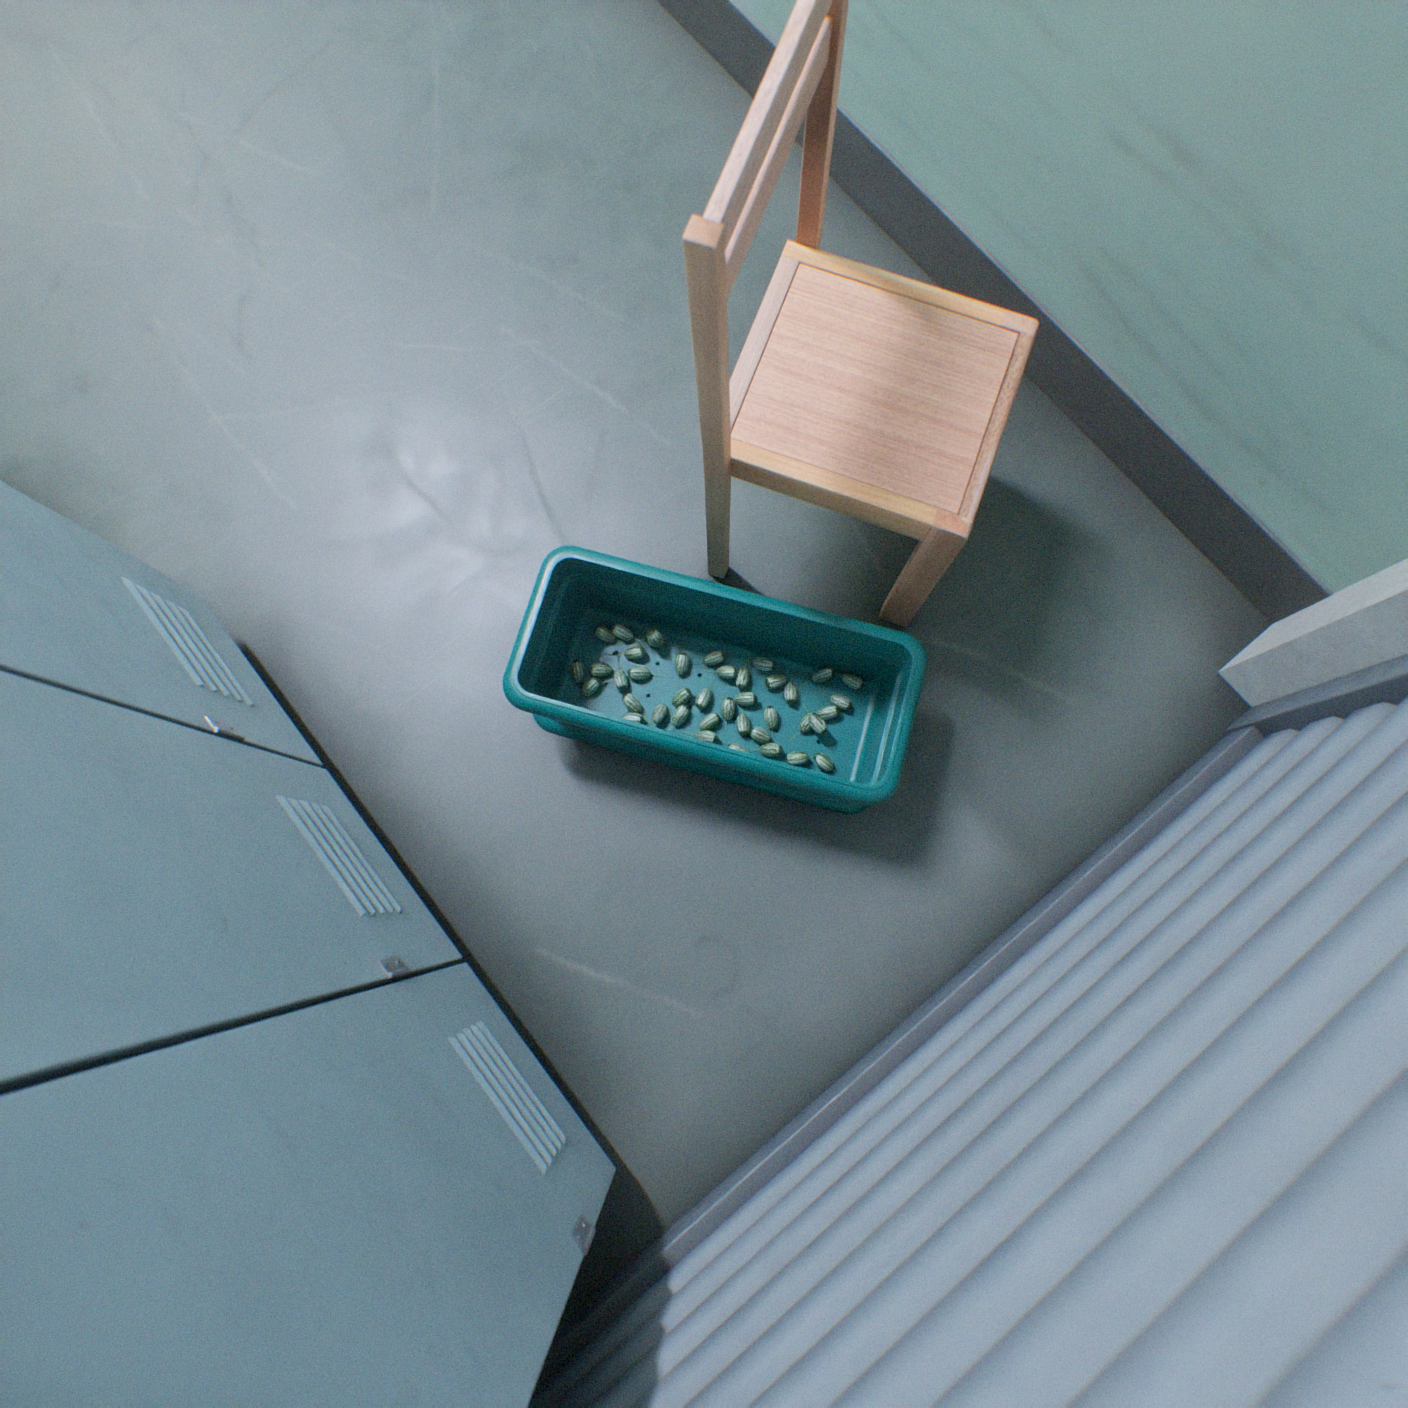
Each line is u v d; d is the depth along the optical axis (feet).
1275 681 3.697
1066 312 3.836
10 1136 1.184
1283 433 3.337
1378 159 2.492
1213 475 3.749
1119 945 2.859
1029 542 4.104
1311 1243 1.304
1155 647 3.997
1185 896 2.869
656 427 4.227
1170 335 3.467
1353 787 2.680
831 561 4.084
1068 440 4.214
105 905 1.710
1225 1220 1.503
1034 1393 1.460
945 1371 1.683
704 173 4.530
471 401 4.256
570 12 4.744
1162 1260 1.507
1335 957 1.904
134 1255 1.223
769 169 2.301
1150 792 3.858
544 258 4.424
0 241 4.443
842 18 2.393
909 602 3.713
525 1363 1.873
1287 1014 1.849
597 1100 3.592
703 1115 3.580
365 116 4.603
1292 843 2.645
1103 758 3.890
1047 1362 1.482
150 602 3.133
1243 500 3.711
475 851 3.803
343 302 4.370
